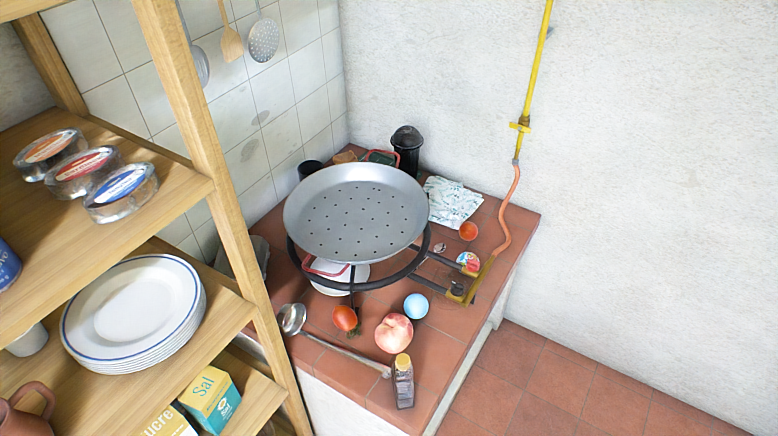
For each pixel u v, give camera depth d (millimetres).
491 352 1808
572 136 1274
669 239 1309
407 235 1241
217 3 1052
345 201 1334
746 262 1231
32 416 691
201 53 984
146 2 527
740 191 1129
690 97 1062
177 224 1188
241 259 830
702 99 1052
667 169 1191
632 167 1238
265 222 1454
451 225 1430
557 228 1494
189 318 837
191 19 1011
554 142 1314
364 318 1210
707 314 1393
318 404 1274
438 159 1581
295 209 1287
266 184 1433
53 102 843
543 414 1639
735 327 1369
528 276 1697
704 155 1123
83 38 839
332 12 1403
